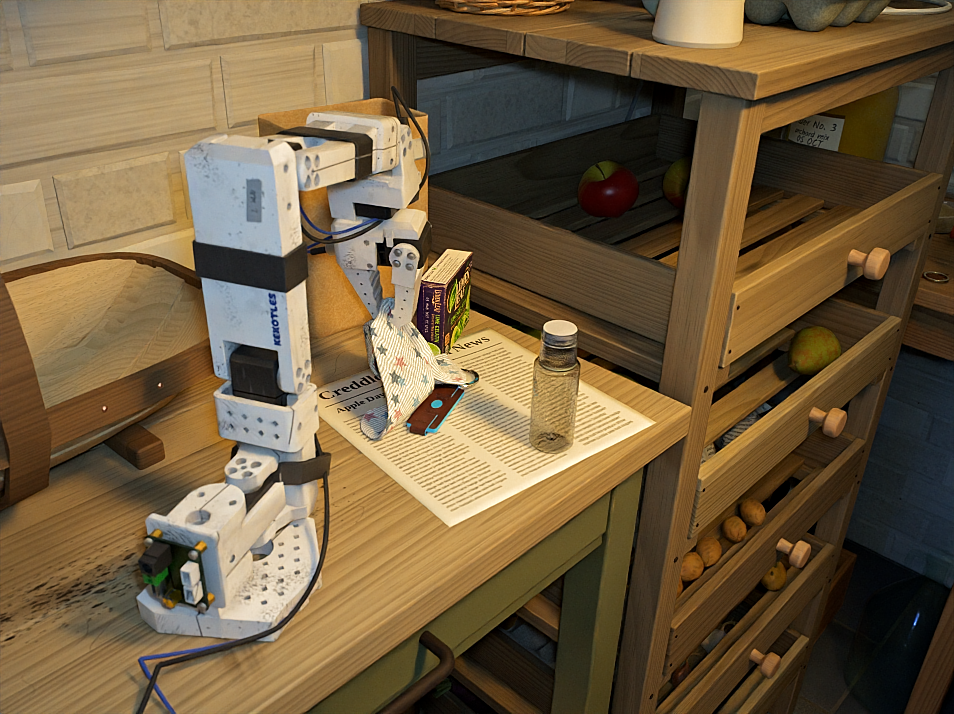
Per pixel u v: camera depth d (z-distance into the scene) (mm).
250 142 448
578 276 836
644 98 1288
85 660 480
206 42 766
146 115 748
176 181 794
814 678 1589
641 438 686
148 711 453
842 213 1090
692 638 957
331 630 504
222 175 446
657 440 700
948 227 1331
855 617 1724
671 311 725
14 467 504
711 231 674
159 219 790
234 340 494
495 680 1165
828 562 1306
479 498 614
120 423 588
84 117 711
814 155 1126
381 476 634
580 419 707
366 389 739
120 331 703
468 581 564
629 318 810
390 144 565
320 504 604
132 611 513
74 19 680
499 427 693
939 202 1072
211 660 483
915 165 1060
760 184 1185
